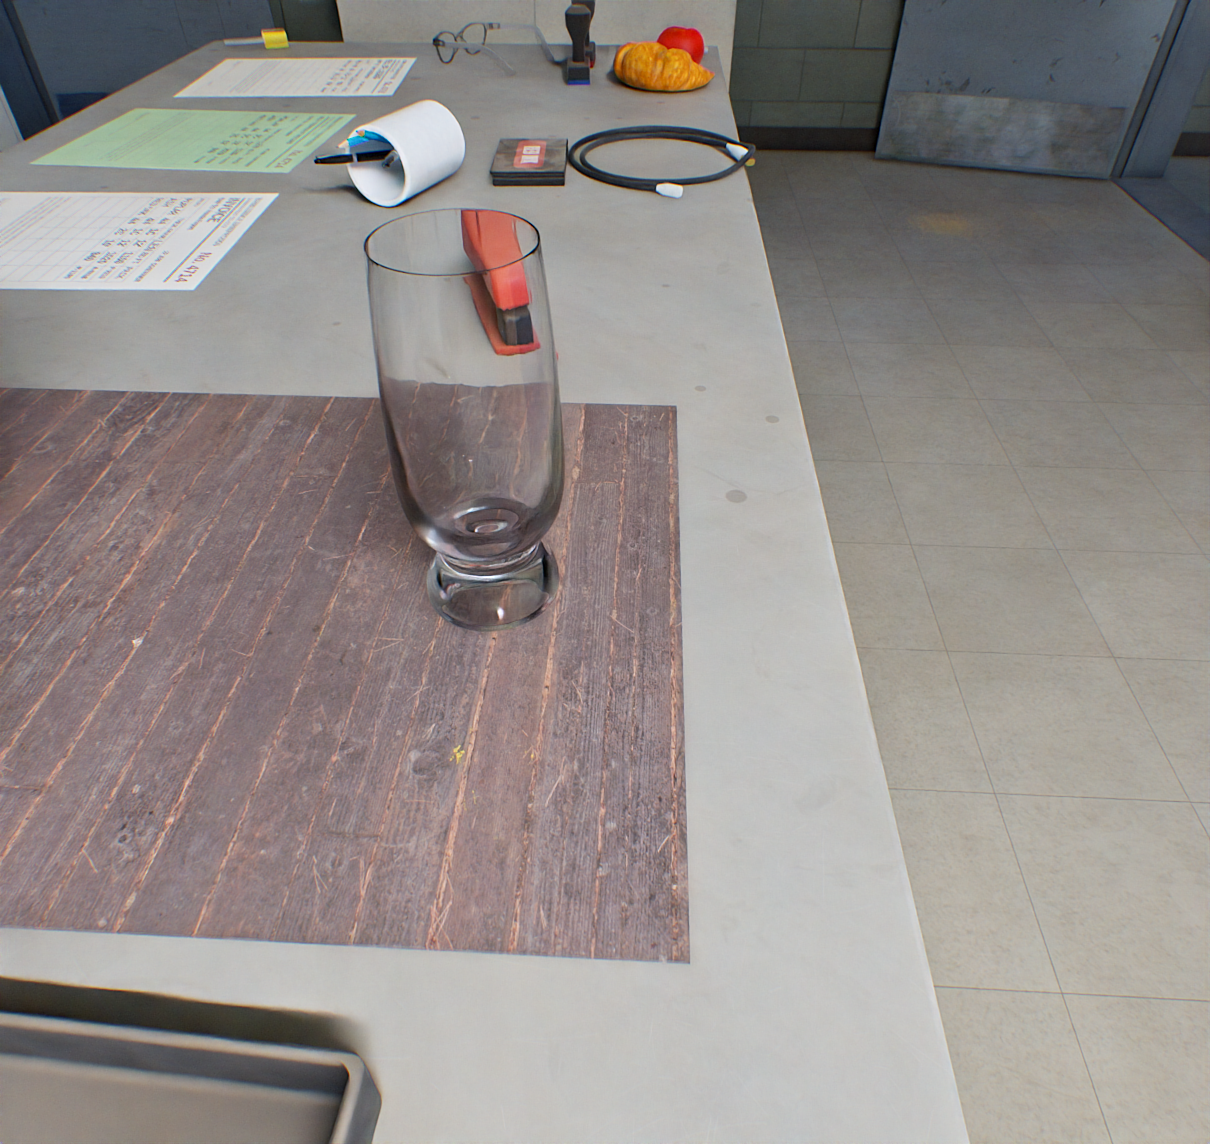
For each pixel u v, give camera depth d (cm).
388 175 81.0
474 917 28.1
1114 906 121.2
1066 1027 109.2
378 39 325.4
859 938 27.8
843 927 28.1
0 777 32.1
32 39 339.4
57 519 43.8
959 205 333.2
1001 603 167.1
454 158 80.9
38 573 40.7
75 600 39.3
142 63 352.1
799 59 361.9
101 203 79.0
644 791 31.7
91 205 78.7
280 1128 23.5
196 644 37.2
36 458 47.9
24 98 358.5
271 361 56.7
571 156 87.7
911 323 257.3
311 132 96.2
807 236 309.3
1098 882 123.9
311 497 45.1
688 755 33.2
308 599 39.3
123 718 34.2
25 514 44.1
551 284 65.7
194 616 38.5
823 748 33.4
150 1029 23.0
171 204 78.8
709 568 41.3
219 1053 22.7
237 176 85.0
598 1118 24.0
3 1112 23.8
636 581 40.2
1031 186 349.7
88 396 52.9
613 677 35.8
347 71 118.2
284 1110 23.8
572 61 113.1
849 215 325.1
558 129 97.2
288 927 27.8
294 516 43.9
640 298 63.9
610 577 40.4
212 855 29.8
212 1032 25.7
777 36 356.7
